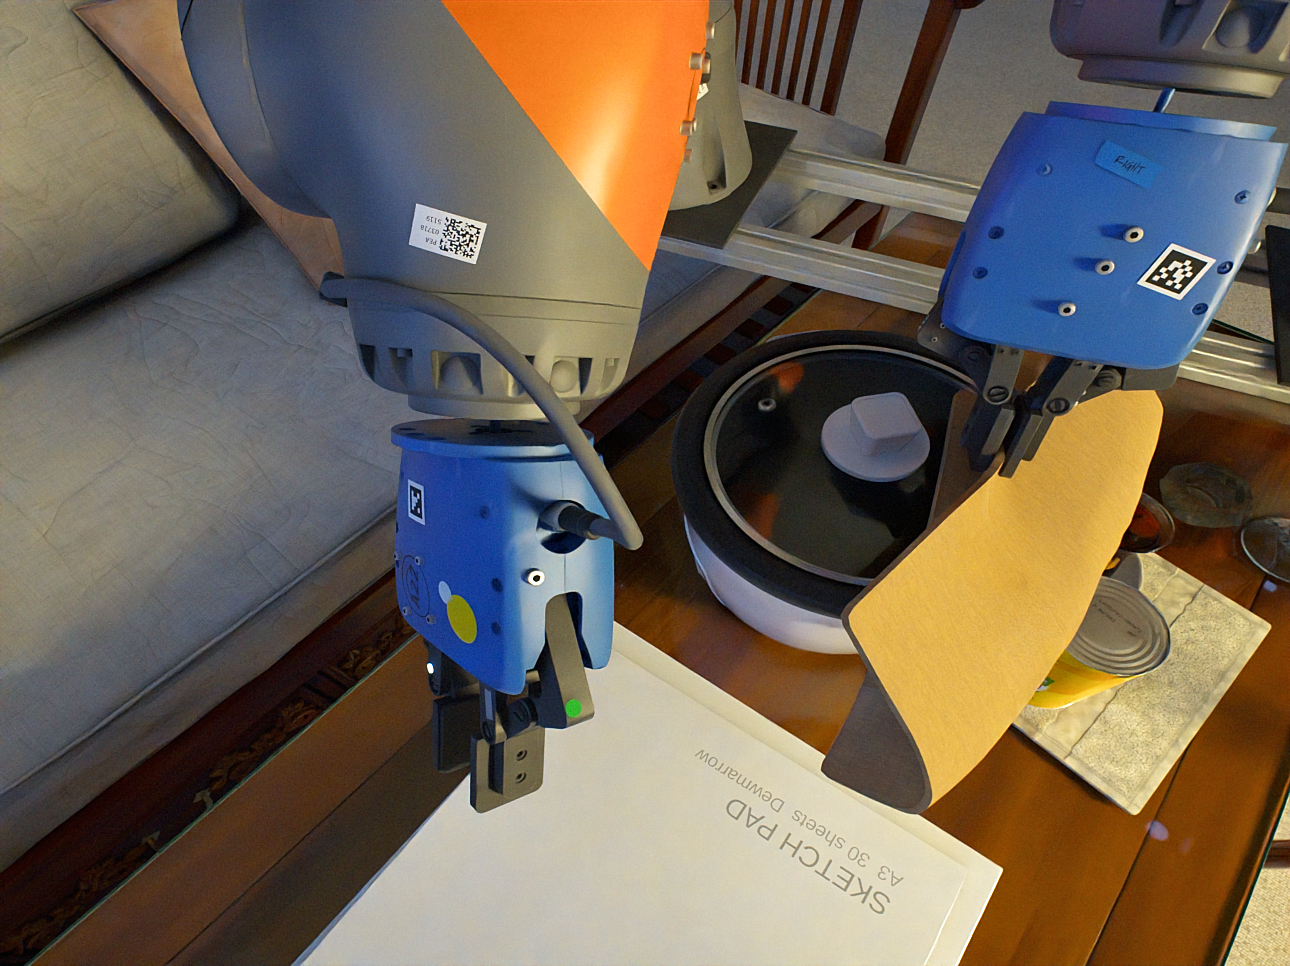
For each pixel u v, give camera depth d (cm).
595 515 23.3
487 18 18.4
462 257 20.9
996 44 233.2
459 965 41.7
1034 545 35.2
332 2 18.6
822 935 42.6
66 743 64.3
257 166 22.7
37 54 76.1
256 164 22.6
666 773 48.2
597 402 97.8
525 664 24.7
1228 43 21.7
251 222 107.3
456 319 20.2
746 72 139.3
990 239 28.5
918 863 44.9
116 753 67.7
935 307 32.4
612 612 26.9
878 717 39.1
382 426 84.5
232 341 92.9
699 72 23.4
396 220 21.0
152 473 79.6
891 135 128.4
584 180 20.9
